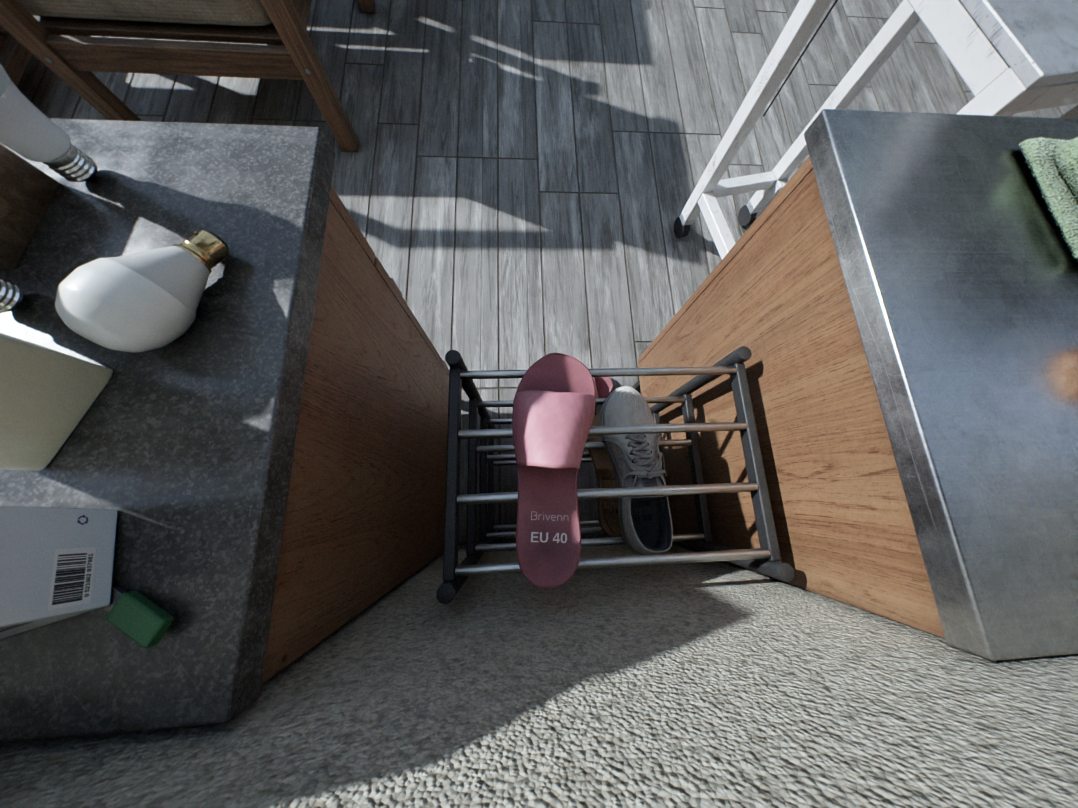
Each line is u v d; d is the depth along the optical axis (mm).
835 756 180
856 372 364
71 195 298
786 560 469
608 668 278
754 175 1120
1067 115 576
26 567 190
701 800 159
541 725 214
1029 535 278
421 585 557
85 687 215
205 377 267
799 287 436
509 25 1515
